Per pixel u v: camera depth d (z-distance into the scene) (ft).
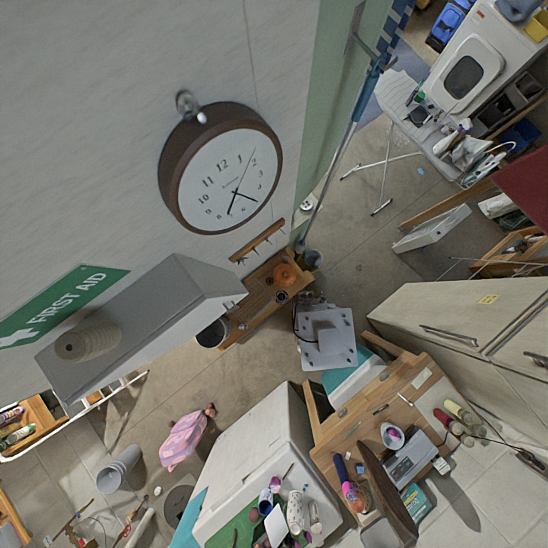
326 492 3.603
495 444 3.279
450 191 7.064
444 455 3.551
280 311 6.600
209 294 1.333
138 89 0.499
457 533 2.774
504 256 6.067
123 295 1.246
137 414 6.247
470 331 3.141
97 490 5.385
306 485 3.464
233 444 5.049
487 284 3.809
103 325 1.122
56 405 5.311
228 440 5.419
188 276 1.260
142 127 0.574
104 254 0.891
